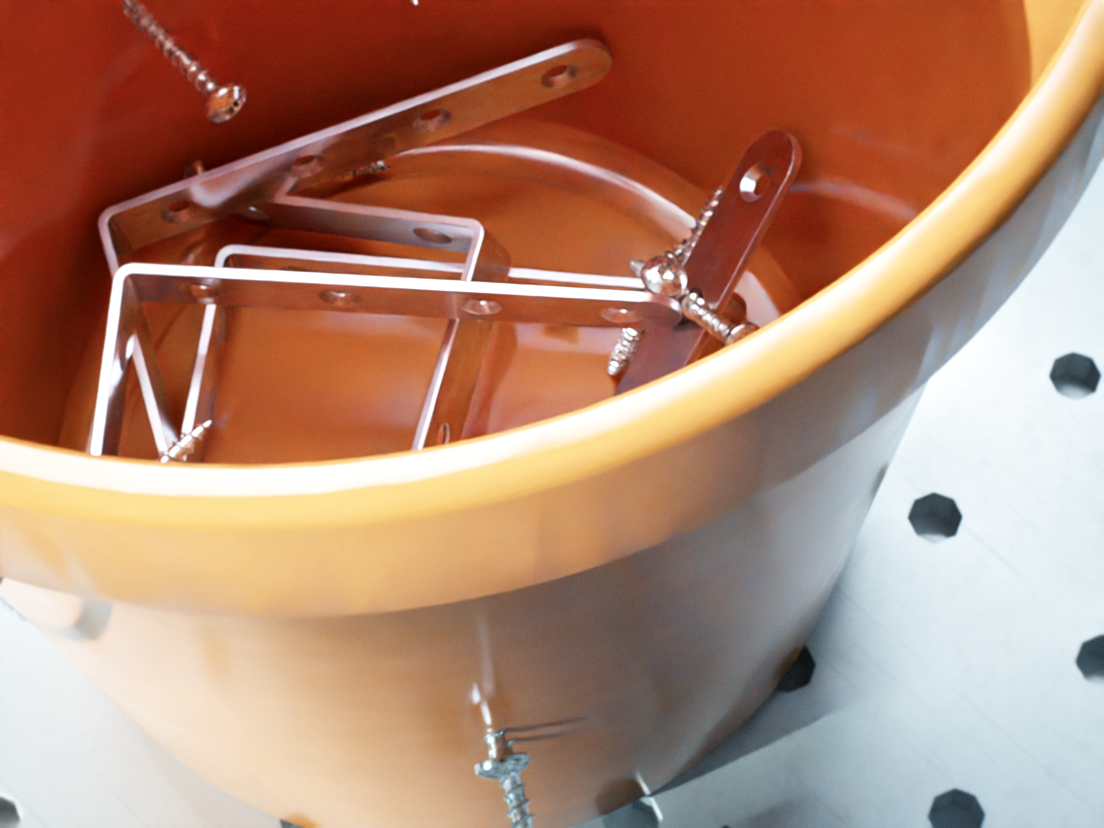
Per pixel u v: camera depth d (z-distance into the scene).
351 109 0.673
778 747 0.614
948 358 0.382
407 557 0.355
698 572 0.442
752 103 0.624
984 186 0.357
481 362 0.635
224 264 0.648
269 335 0.659
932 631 0.624
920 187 0.551
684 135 0.655
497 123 0.680
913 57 0.541
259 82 0.652
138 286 0.613
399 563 0.357
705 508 0.370
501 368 0.652
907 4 0.537
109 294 0.660
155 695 0.498
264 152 0.634
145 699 0.511
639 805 0.619
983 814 0.607
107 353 0.600
